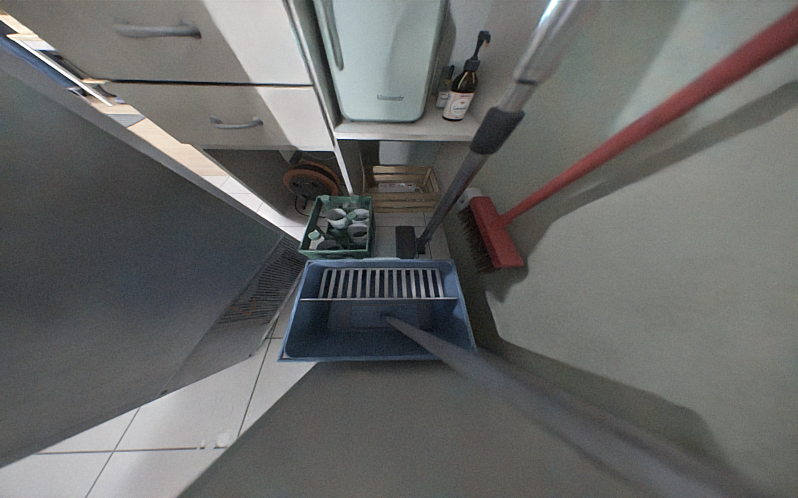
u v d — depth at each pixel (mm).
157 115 357
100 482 370
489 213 377
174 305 273
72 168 164
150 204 219
